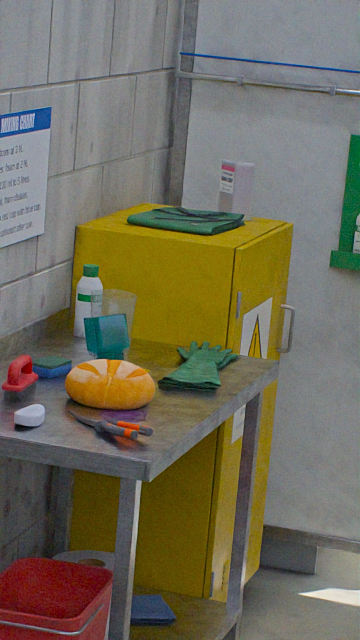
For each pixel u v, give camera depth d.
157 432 3.734
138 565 4.785
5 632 3.814
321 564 5.619
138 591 4.695
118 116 4.807
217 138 5.219
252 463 4.522
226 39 5.143
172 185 5.289
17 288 4.297
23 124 4.159
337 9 5.025
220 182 4.958
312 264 5.219
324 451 5.342
